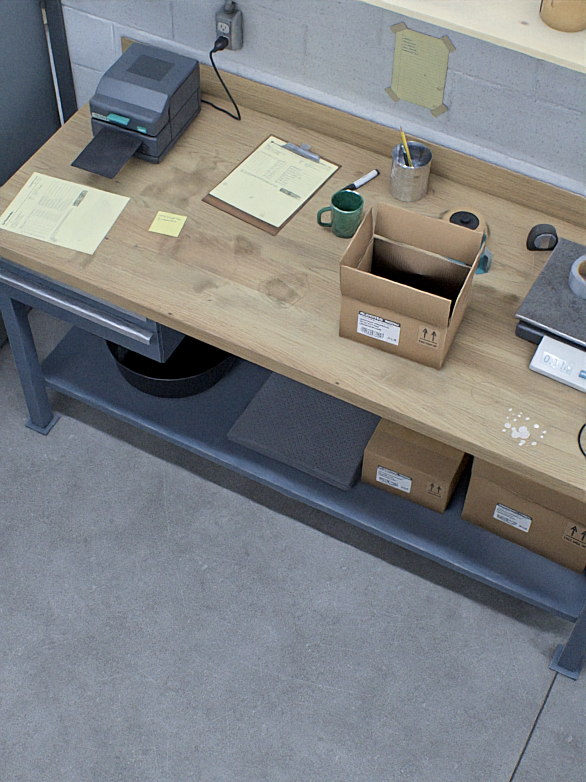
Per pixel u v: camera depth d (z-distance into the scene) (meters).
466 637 3.245
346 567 3.374
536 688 3.154
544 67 2.712
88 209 3.004
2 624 3.241
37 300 3.096
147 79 3.051
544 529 3.081
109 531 3.432
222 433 3.411
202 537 3.426
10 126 3.421
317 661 3.194
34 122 3.542
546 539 3.109
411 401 2.646
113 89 3.045
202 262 2.897
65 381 3.517
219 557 3.386
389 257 2.781
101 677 3.152
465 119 2.937
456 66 2.831
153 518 3.462
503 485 3.027
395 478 3.226
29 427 3.650
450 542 3.202
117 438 3.635
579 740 3.064
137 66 3.082
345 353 2.728
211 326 2.771
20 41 3.314
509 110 2.851
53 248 2.918
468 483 3.321
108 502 3.493
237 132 3.198
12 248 2.915
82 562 3.367
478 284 2.870
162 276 2.866
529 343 2.758
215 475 3.559
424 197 3.055
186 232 2.960
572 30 2.386
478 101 2.876
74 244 2.927
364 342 2.735
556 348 2.685
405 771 3.007
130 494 3.512
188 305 2.810
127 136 3.064
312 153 3.133
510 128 2.889
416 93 2.949
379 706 3.117
